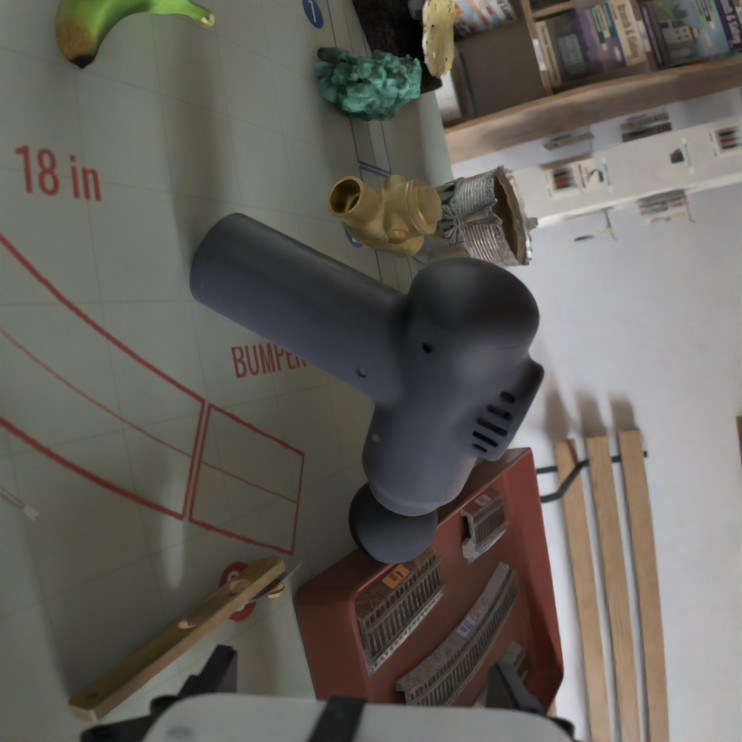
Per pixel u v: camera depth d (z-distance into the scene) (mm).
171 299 271
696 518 1895
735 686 1851
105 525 222
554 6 1665
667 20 1625
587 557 1973
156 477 248
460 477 273
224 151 318
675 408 1906
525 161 2060
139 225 261
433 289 225
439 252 480
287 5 397
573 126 1928
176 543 251
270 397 321
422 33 549
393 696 365
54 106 227
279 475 317
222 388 291
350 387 390
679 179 1543
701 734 1910
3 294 200
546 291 2071
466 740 130
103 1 226
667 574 1950
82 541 212
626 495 1940
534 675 595
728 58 1574
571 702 2135
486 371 226
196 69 307
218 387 289
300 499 328
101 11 225
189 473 264
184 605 247
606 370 2001
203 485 270
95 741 144
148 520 240
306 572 322
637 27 1628
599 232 1721
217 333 294
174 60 293
